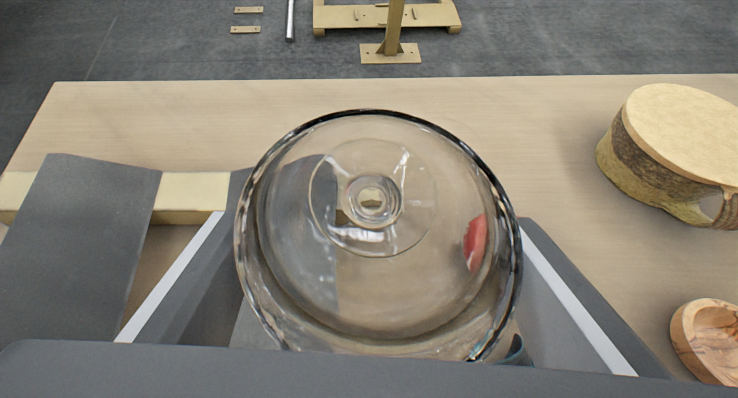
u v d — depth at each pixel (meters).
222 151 0.478
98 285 0.335
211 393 0.051
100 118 0.516
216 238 0.105
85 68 1.586
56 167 0.380
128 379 0.053
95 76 1.556
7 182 0.413
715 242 0.393
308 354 0.055
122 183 0.393
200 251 0.099
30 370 0.055
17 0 1.902
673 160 0.360
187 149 0.481
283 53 1.607
